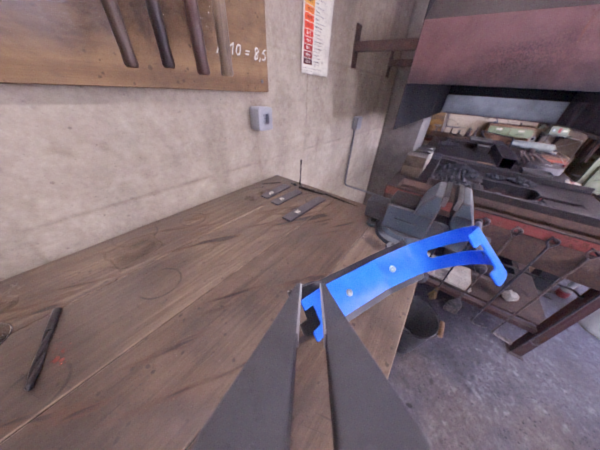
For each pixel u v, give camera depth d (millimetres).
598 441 861
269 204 679
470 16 697
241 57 578
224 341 310
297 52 757
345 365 106
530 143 2154
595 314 1257
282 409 86
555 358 1141
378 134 1918
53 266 411
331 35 873
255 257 468
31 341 294
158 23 349
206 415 240
